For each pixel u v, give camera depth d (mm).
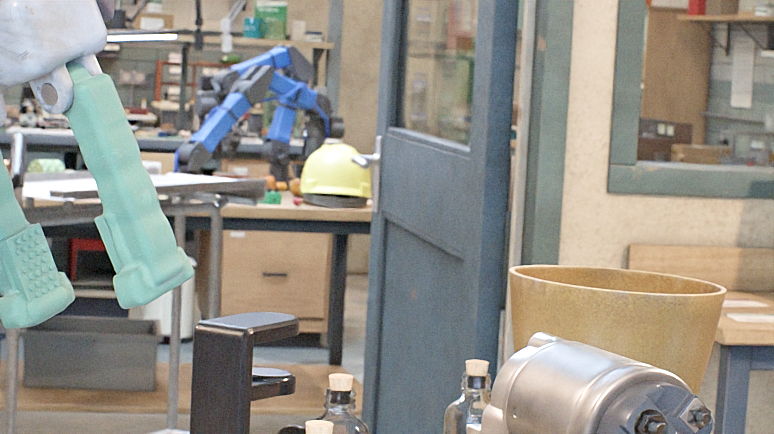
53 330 5531
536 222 2788
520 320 1200
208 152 5164
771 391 2917
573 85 2791
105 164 717
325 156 5104
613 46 2798
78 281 9074
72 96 717
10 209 777
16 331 3787
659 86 7825
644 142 7281
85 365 5266
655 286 1283
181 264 734
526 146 2832
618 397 816
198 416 1156
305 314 7373
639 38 2799
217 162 7239
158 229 727
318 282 7370
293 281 7348
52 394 5174
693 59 7846
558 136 2782
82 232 7829
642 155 7284
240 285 7303
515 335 1214
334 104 7996
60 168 5267
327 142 7381
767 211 2883
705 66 7861
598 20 2789
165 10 9489
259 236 7299
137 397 5206
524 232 2837
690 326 1167
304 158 5381
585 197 2814
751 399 2911
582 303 1157
